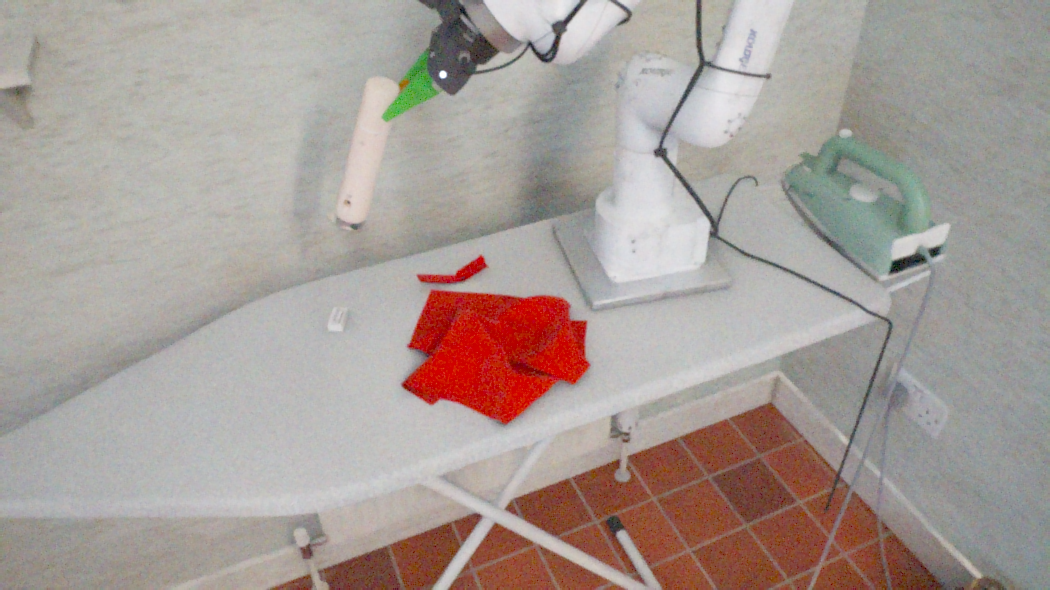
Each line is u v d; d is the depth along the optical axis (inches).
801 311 39.36
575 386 35.66
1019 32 46.15
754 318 39.04
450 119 48.20
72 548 55.37
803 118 60.39
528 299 38.64
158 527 57.54
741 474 73.79
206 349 38.34
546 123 51.18
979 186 51.64
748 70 32.37
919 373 61.19
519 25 29.83
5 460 33.02
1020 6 45.65
